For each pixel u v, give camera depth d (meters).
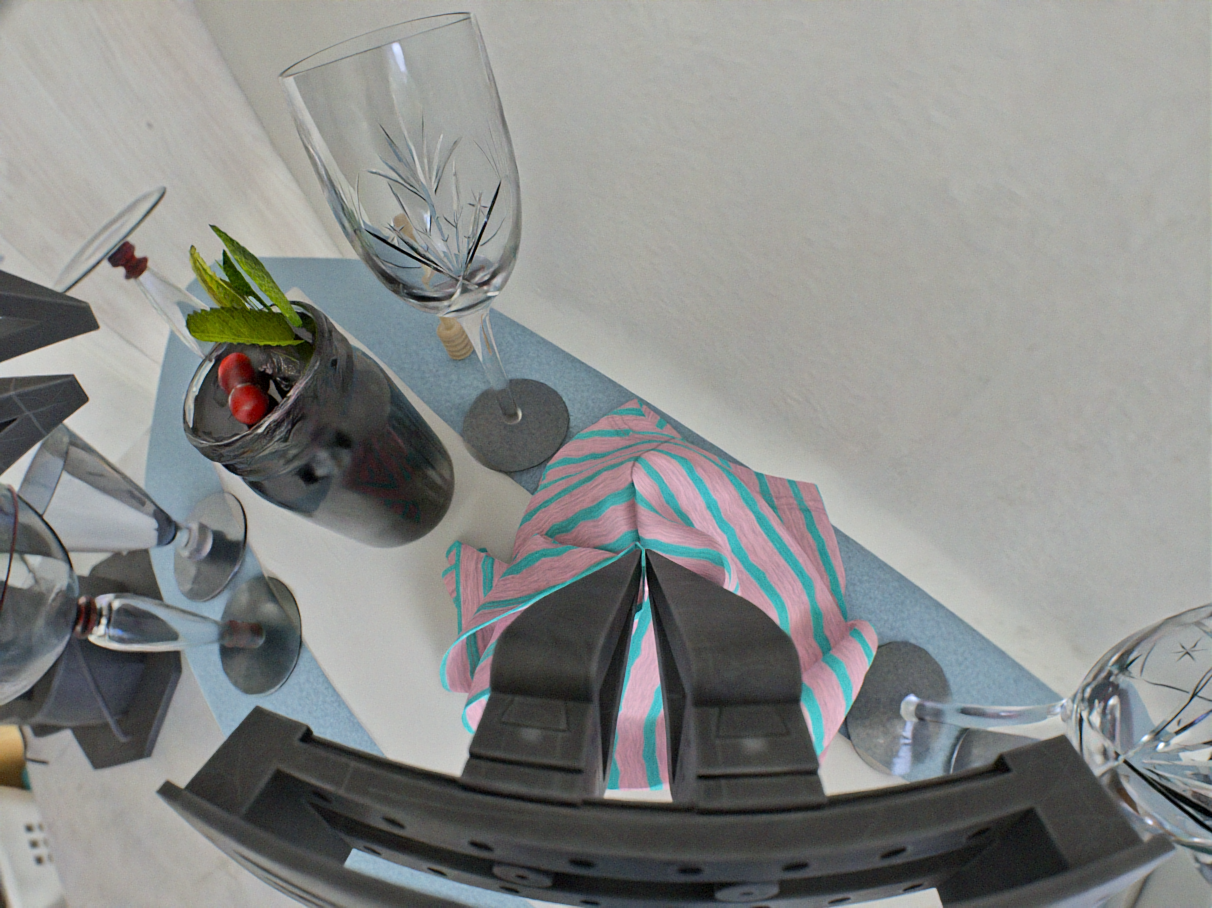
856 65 0.076
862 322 0.139
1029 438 0.110
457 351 0.279
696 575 0.102
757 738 0.051
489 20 0.134
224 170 0.406
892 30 0.063
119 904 0.131
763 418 0.230
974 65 0.056
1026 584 0.149
